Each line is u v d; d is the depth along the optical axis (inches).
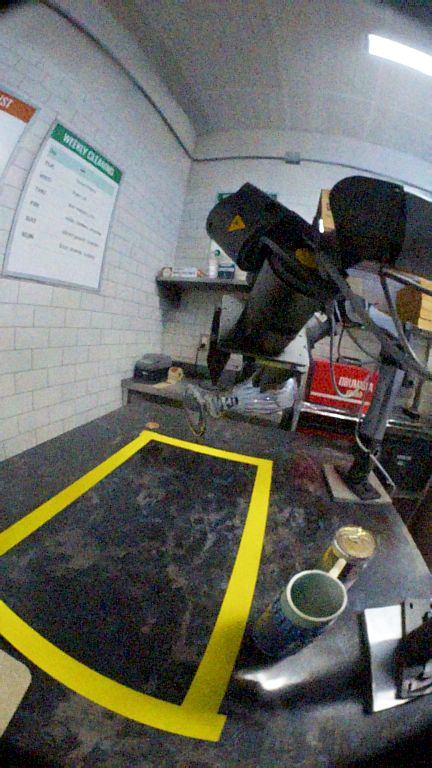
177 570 12.05
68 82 13.44
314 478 24.49
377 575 10.27
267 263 6.83
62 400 36.47
